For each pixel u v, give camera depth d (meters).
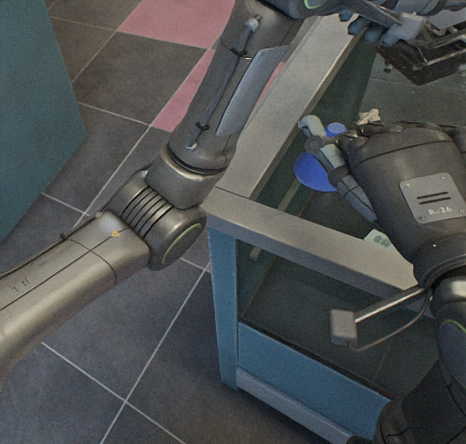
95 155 2.141
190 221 0.613
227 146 0.583
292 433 1.370
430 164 0.453
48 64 1.841
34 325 0.540
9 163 1.870
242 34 0.480
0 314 0.536
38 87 1.844
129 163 2.061
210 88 0.539
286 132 0.787
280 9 0.465
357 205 0.488
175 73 2.292
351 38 0.862
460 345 0.379
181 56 2.347
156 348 1.594
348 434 1.155
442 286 0.407
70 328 1.713
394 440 0.530
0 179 1.863
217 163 0.581
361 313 0.445
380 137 0.479
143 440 1.455
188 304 1.646
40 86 1.850
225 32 0.509
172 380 1.525
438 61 0.769
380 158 0.471
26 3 1.649
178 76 2.276
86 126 2.258
